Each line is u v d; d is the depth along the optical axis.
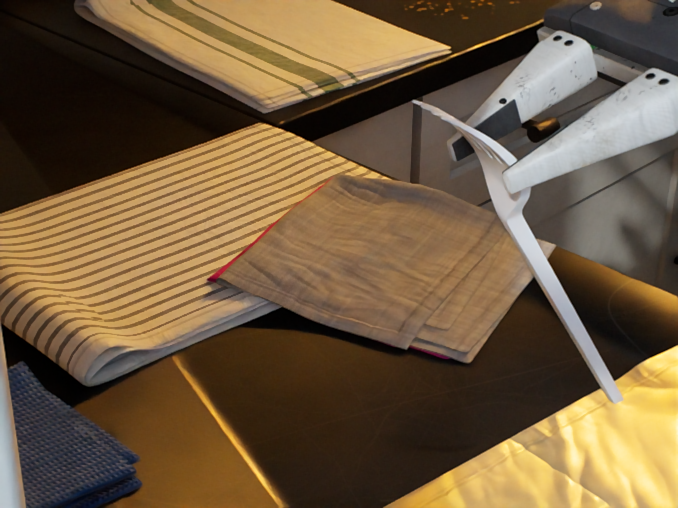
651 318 0.840
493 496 0.686
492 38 1.286
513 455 0.715
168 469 0.704
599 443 0.725
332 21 1.308
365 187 0.955
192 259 0.890
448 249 0.898
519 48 1.318
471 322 0.826
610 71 0.621
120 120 1.106
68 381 0.774
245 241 0.913
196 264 0.884
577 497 0.685
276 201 0.966
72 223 0.934
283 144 1.047
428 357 0.799
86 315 0.810
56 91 1.160
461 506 0.678
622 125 0.571
